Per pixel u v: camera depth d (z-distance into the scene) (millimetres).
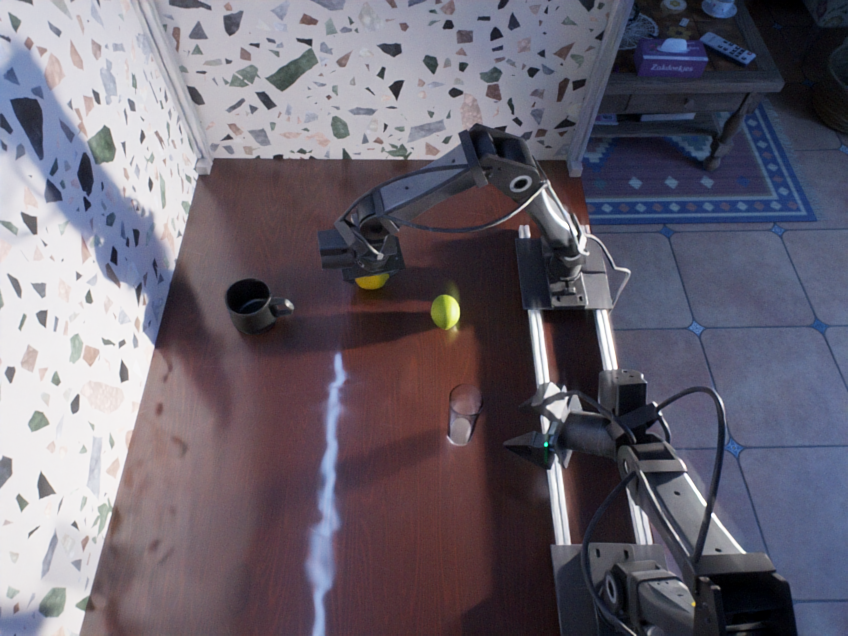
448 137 1438
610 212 2426
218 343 1215
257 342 1218
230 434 1116
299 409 1144
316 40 1218
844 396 2026
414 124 1403
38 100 843
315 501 1055
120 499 1051
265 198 1420
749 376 2058
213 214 1391
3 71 773
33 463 829
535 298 1255
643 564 859
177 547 1012
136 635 944
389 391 1167
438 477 1081
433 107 1362
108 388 1029
